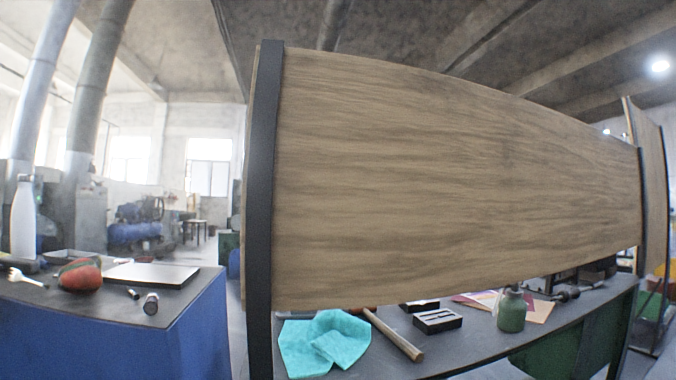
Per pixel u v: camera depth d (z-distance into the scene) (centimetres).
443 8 517.8
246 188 35.7
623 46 398.2
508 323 53.0
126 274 48.3
